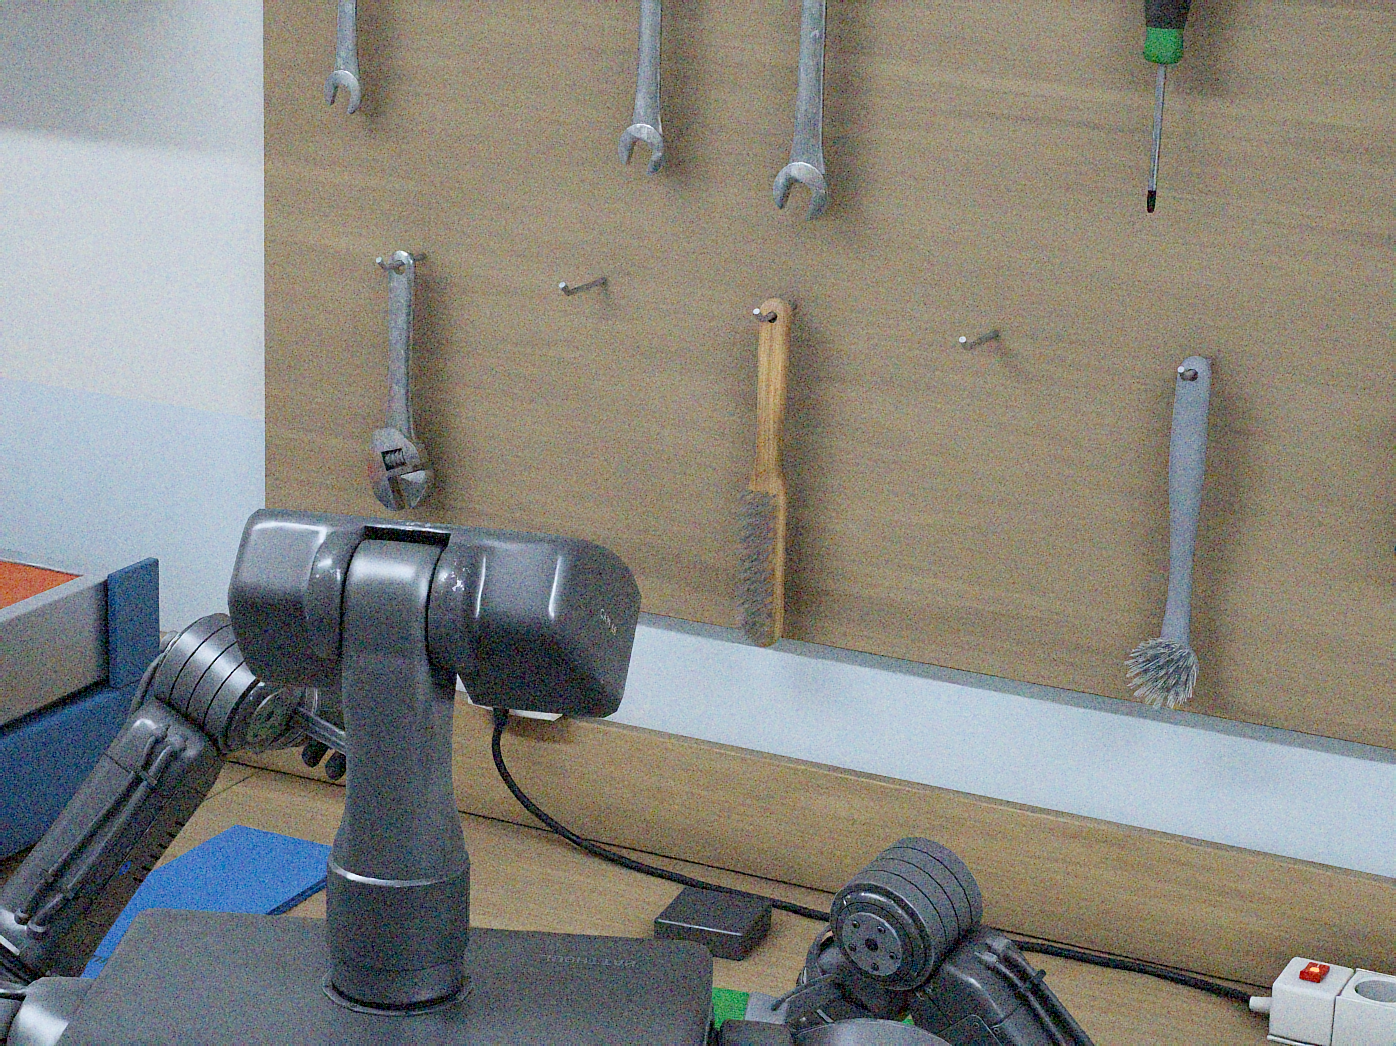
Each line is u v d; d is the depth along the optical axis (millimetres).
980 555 2305
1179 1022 2225
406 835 1378
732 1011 2205
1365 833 2243
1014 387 2262
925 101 2240
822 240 2301
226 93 2523
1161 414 2217
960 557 2313
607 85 2349
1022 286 2240
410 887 1383
